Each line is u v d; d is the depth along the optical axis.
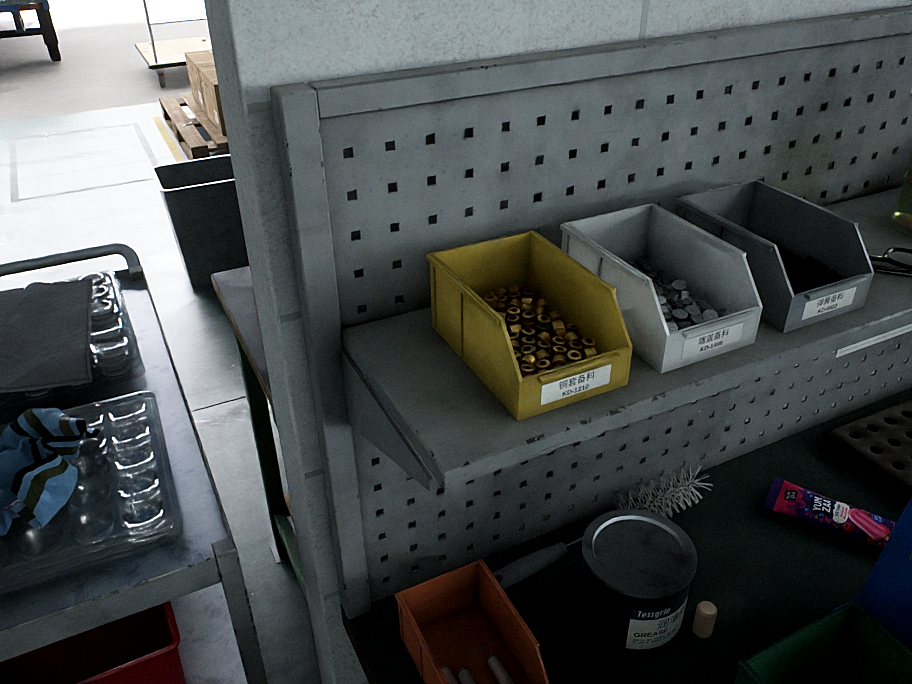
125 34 7.916
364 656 0.885
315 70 0.638
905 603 0.817
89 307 1.246
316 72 0.639
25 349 1.147
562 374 0.590
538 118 0.757
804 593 0.949
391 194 0.686
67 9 9.215
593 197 0.792
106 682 1.020
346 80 0.623
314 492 0.860
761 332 0.707
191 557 0.890
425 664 0.826
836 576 0.970
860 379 1.216
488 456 0.569
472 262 0.705
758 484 1.111
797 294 0.690
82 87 6.144
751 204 0.837
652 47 0.726
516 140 0.718
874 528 0.999
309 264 0.669
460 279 0.641
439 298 0.688
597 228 0.753
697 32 0.770
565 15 0.717
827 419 1.230
